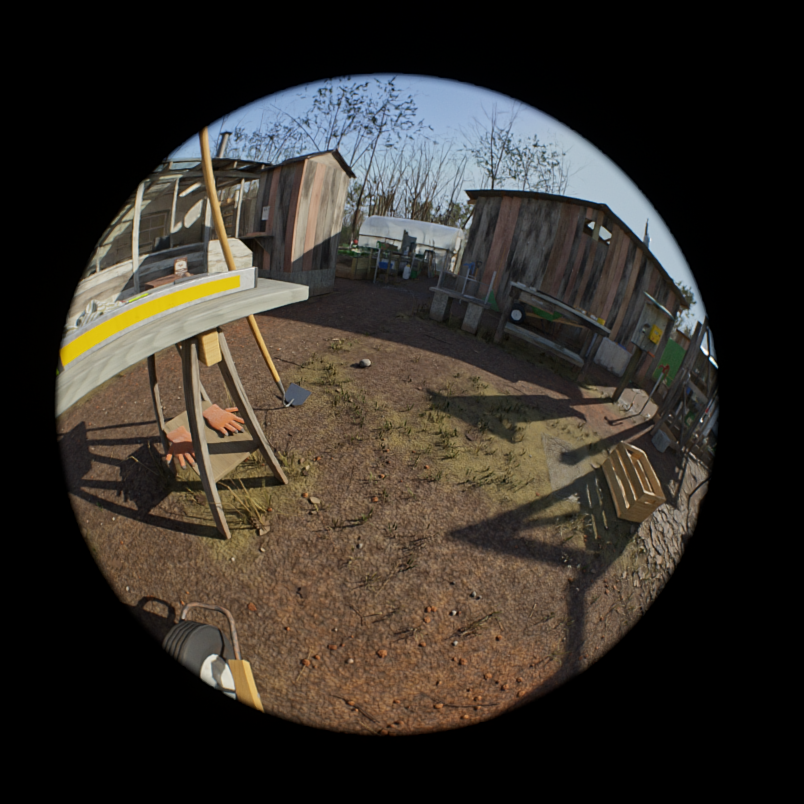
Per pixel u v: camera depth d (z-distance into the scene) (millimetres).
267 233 2592
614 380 3444
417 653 498
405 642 530
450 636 552
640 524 912
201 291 382
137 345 244
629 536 855
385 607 629
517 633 540
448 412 1567
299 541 768
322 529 827
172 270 2581
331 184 2415
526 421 1650
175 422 737
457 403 1672
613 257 3151
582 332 4388
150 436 914
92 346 187
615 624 435
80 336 155
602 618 489
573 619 538
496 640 527
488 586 713
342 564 733
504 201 3798
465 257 4919
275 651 425
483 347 2762
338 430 1267
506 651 483
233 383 538
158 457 801
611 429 1839
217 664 252
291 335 2118
